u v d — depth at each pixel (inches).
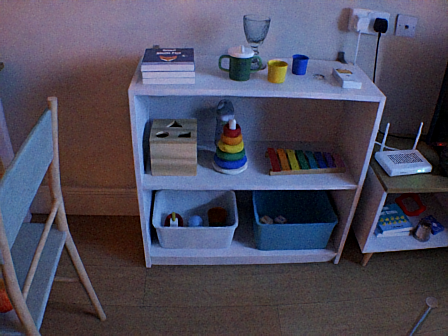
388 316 54.29
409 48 55.36
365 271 61.62
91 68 54.89
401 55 56.03
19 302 27.76
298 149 60.62
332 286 59.10
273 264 62.53
